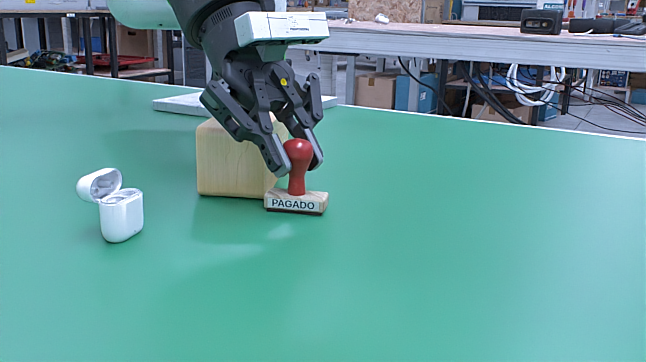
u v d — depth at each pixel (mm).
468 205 627
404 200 637
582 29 2106
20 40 4371
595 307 421
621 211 623
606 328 394
